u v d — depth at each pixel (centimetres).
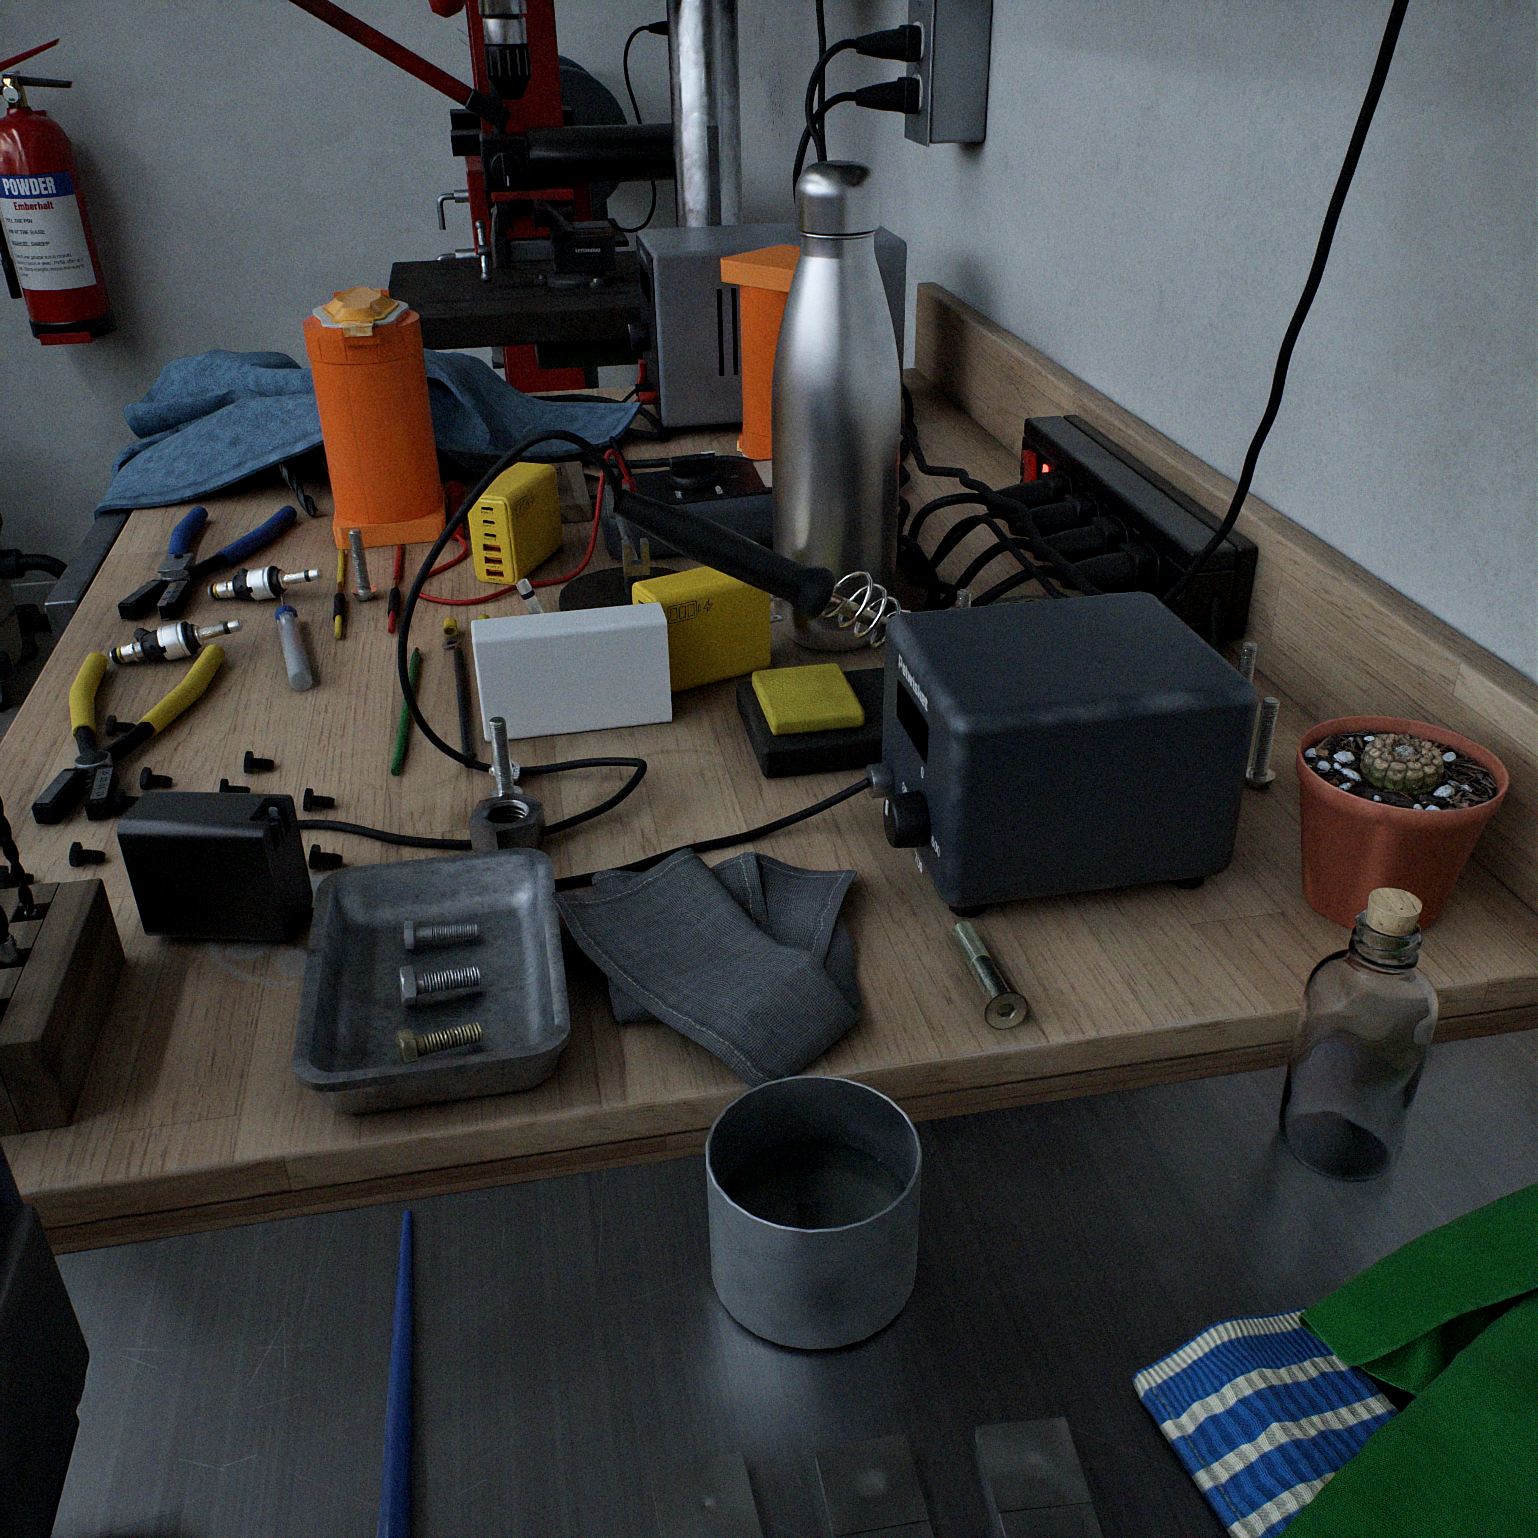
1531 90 58.9
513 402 124.8
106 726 75.6
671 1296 44.0
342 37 274.9
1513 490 62.4
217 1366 42.1
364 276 296.0
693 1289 44.2
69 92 270.7
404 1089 50.1
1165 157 90.4
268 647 85.8
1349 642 71.9
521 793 69.2
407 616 68.7
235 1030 55.1
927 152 137.3
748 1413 40.4
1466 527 65.7
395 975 57.5
